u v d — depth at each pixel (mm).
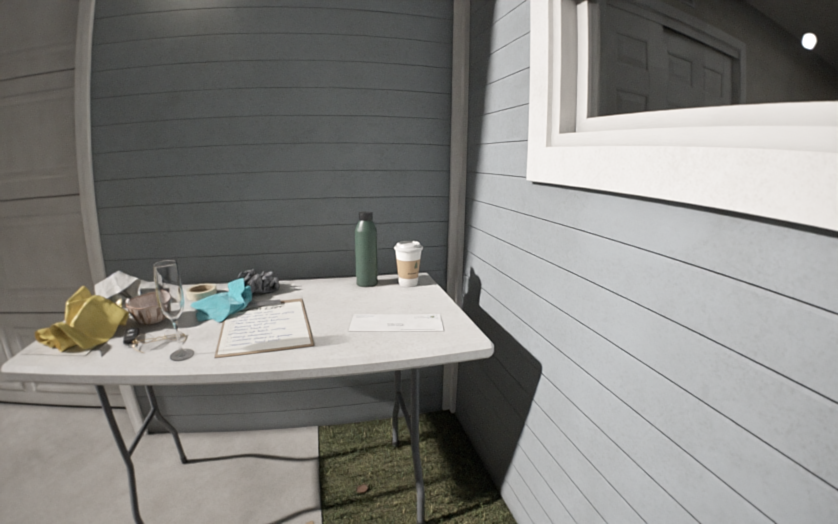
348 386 1535
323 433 1493
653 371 581
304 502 1111
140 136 1095
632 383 630
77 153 1019
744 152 393
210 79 1132
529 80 943
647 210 596
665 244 560
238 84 1166
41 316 1211
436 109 1393
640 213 612
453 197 1470
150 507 949
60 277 1217
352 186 1366
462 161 1416
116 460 1108
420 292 1190
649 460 570
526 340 1028
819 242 316
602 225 714
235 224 1268
